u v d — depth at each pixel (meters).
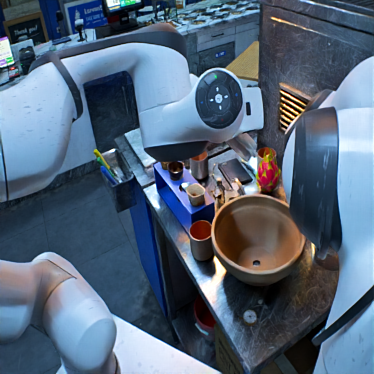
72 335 0.536
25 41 2.925
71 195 2.960
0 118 0.344
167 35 0.487
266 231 1.062
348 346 0.267
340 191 0.273
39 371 1.780
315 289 0.938
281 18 1.168
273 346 0.828
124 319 1.991
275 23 1.201
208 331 1.571
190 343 1.626
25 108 0.363
